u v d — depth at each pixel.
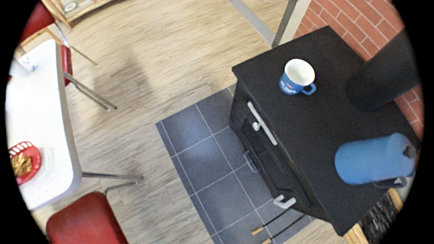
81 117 1.344
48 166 0.486
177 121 1.323
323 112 0.535
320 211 0.508
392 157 0.300
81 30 1.718
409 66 0.318
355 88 0.508
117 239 0.640
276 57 0.610
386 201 0.889
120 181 1.170
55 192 0.458
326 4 0.856
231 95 1.398
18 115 0.553
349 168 0.416
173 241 1.035
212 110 1.353
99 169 1.197
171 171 1.199
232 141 1.267
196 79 1.459
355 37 0.801
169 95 1.408
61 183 0.469
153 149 1.254
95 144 1.264
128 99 1.398
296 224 1.058
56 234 0.619
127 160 1.224
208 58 1.535
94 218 0.659
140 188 1.156
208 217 1.087
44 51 0.668
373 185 0.448
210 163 1.213
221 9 1.770
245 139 0.890
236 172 1.190
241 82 0.581
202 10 1.766
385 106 0.542
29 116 0.551
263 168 0.838
